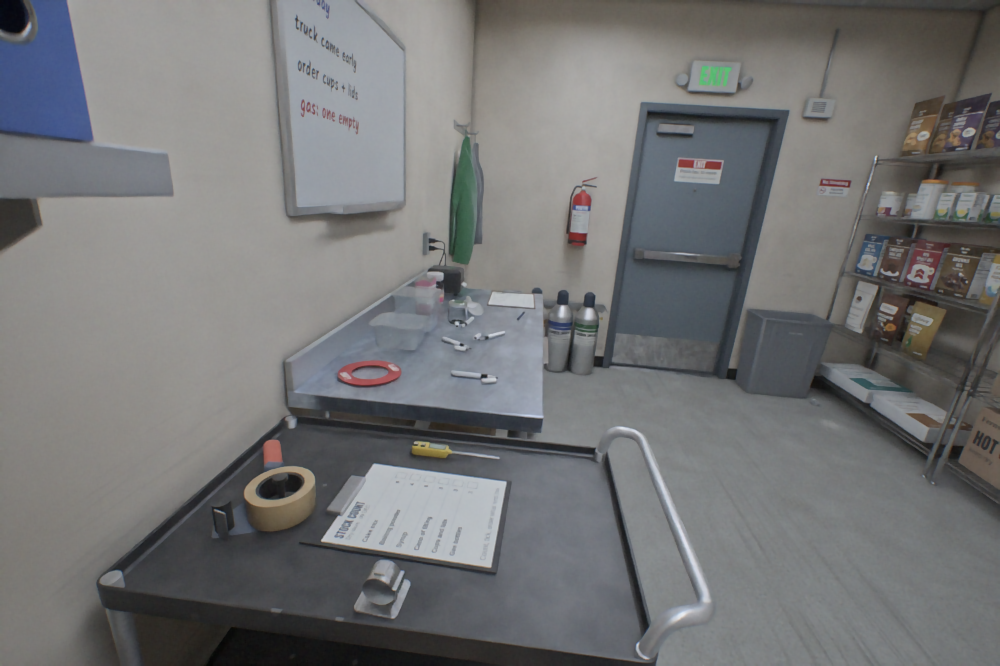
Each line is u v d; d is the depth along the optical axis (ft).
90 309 1.945
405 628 1.822
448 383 3.917
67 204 1.812
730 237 11.506
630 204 11.227
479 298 7.071
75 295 1.876
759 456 8.616
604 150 10.946
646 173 11.233
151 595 1.892
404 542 2.332
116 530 2.171
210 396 2.738
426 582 2.124
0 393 1.639
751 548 6.265
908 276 9.375
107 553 2.134
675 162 11.097
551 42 10.362
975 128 8.341
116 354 2.087
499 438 3.287
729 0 9.801
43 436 1.800
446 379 3.996
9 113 0.779
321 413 3.705
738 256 11.472
